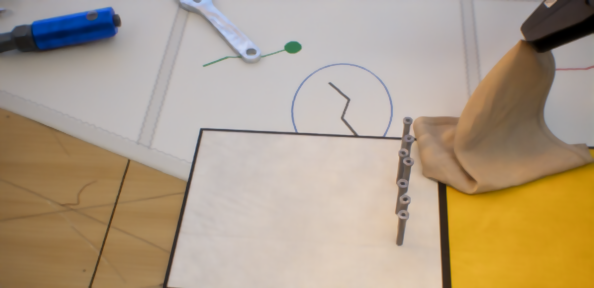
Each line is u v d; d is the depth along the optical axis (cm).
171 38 101.5
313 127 89.7
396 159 85.9
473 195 82.1
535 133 87.0
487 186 80.9
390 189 83.0
